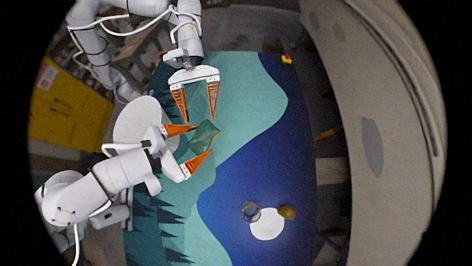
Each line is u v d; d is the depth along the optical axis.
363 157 0.549
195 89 0.719
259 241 0.475
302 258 0.433
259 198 0.541
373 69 0.392
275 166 0.586
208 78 0.292
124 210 0.443
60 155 0.857
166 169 0.222
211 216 0.513
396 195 0.282
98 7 0.104
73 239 0.136
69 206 0.066
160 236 0.465
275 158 0.598
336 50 0.682
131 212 0.486
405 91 0.237
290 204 0.530
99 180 0.116
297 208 0.522
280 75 0.763
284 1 2.822
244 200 0.539
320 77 1.930
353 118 0.640
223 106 0.681
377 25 0.257
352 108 0.640
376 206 0.390
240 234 0.488
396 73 0.260
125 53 0.909
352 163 0.654
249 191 0.551
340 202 1.282
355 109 0.610
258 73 0.762
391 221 0.271
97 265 0.799
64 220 0.054
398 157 0.300
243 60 0.802
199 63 0.277
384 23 0.217
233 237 0.482
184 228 0.488
